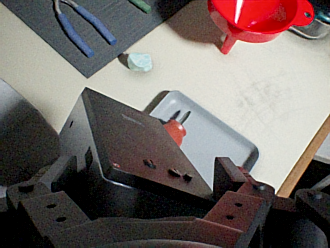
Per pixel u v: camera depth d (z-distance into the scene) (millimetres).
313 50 548
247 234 85
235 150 440
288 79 513
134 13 512
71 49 464
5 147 286
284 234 121
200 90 476
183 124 443
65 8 492
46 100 427
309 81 518
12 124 288
